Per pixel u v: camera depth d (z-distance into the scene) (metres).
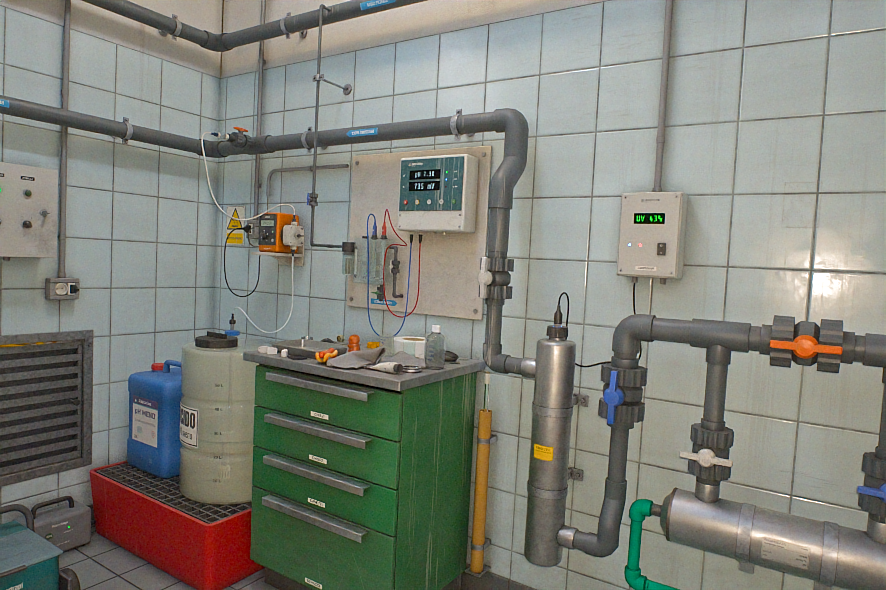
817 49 1.504
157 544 2.133
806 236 1.527
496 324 1.816
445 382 1.876
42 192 2.079
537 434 1.711
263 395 1.988
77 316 2.336
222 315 2.828
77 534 2.247
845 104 1.474
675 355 1.711
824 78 1.497
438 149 2.129
